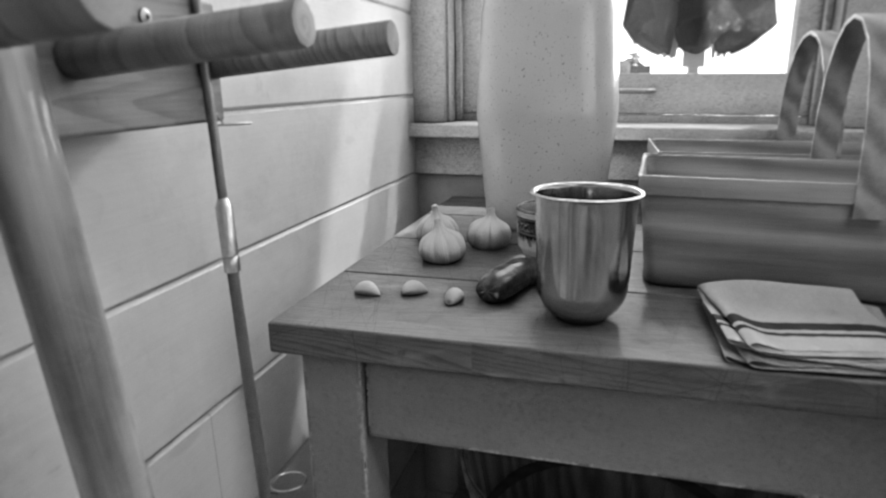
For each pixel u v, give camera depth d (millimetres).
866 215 546
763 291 556
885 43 536
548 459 548
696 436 506
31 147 257
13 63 250
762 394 455
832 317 516
